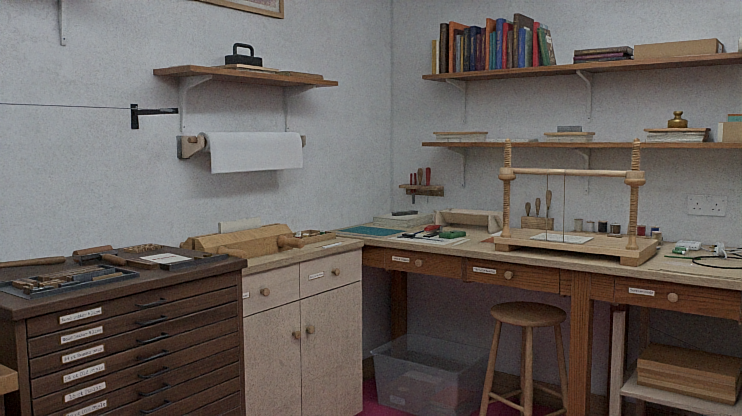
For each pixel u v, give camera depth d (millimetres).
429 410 3058
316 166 3049
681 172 2684
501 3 3096
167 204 2362
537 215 3029
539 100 3027
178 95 2371
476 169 3263
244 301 2258
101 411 1613
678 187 2697
